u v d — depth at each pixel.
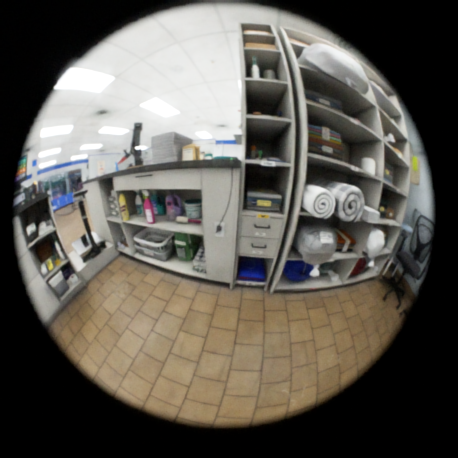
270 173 1.218
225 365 0.412
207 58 0.895
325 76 0.297
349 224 0.865
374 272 0.706
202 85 1.671
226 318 0.767
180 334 0.606
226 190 0.732
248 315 0.786
